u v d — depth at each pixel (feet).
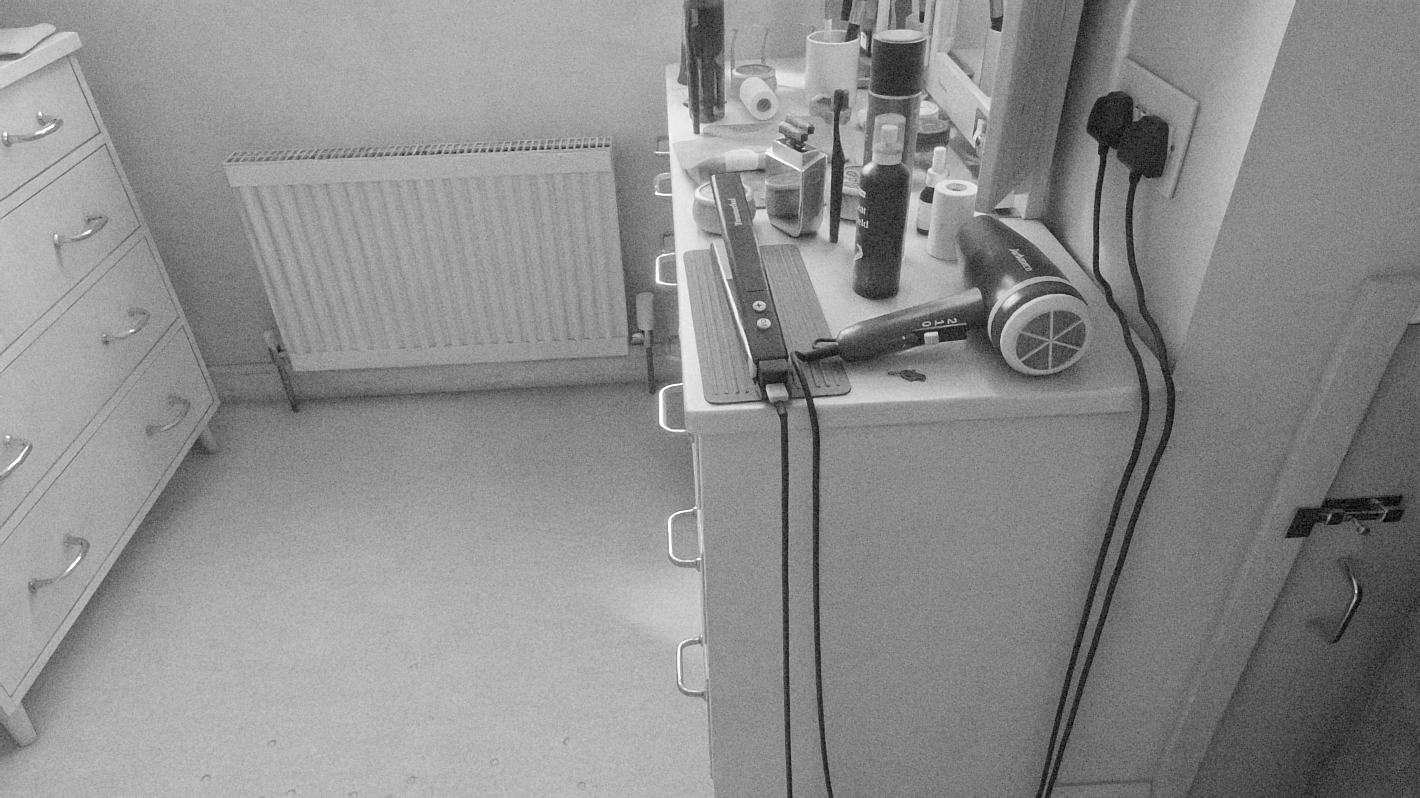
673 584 5.426
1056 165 3.534
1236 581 3.303
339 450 6.579
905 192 2.885
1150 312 2.894
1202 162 2.579
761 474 2.756
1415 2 2.204
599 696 4.802
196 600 5.448
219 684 4.950
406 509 6.041
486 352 6.627
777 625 3.144
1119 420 2.706
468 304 6.412
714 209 3.453
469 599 5.380
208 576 5.604
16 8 5.521
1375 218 2.520
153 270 5.807
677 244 3.477
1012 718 3.505
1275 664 3.610
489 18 5.659
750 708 3.395
